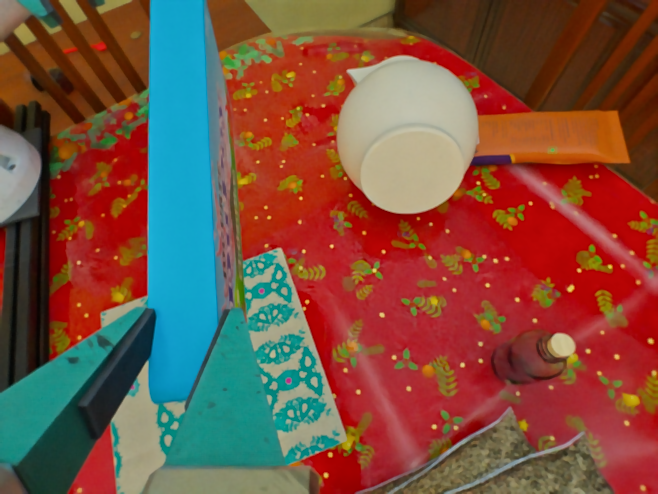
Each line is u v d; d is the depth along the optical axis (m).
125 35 0.990
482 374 0.343
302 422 0.335
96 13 0.525
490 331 0.360
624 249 0.385
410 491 0.268
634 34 0.564
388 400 0.339
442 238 0.407
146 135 0.506
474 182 0.436
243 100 0.522
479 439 0.282
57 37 1.010
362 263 0.401
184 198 0.111
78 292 0.410
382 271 0.395
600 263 0.382
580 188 0.422
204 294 0.103
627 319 0.355
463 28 1.373
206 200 0.112
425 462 0.316
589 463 0.242
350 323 0.373
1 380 0.343
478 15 1.282
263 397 0.071
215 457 0.059
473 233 0.407
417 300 0.379
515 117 0.435
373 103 0.324
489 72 1.387
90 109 0.873
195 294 0.103
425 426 0.328
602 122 0.414
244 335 0.088
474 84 0.503
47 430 0.063
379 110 0.320
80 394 0.072
